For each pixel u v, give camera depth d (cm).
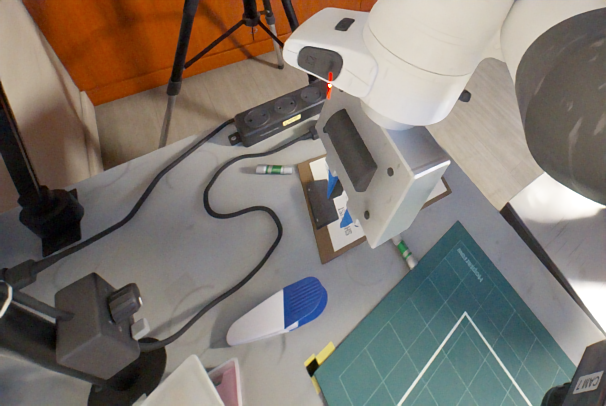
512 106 177.9
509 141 158.9
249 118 54.6
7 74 72.5
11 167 32.8
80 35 109.7
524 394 38.7
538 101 13.5
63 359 21.1
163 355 34.3
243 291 40.1
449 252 48.6
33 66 87.7
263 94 146.8
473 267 47.9
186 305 38.0
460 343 40.9
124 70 125.7
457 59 20.1
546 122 13.3
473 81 186.1
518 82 16.3
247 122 53.9
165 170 47.9
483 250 50.2
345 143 25.4
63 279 37.3
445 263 47.4
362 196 25.4
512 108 176.7
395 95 20.5
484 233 52.2
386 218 23.2
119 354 24.9
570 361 42.1
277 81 154.1
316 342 38.2
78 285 23.7
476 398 37.5
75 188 43.8
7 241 38.7
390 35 19.7
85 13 107.2
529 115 14.0
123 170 47.2
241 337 36.0
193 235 43.3
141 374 33.0
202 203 46.3
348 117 27.0
